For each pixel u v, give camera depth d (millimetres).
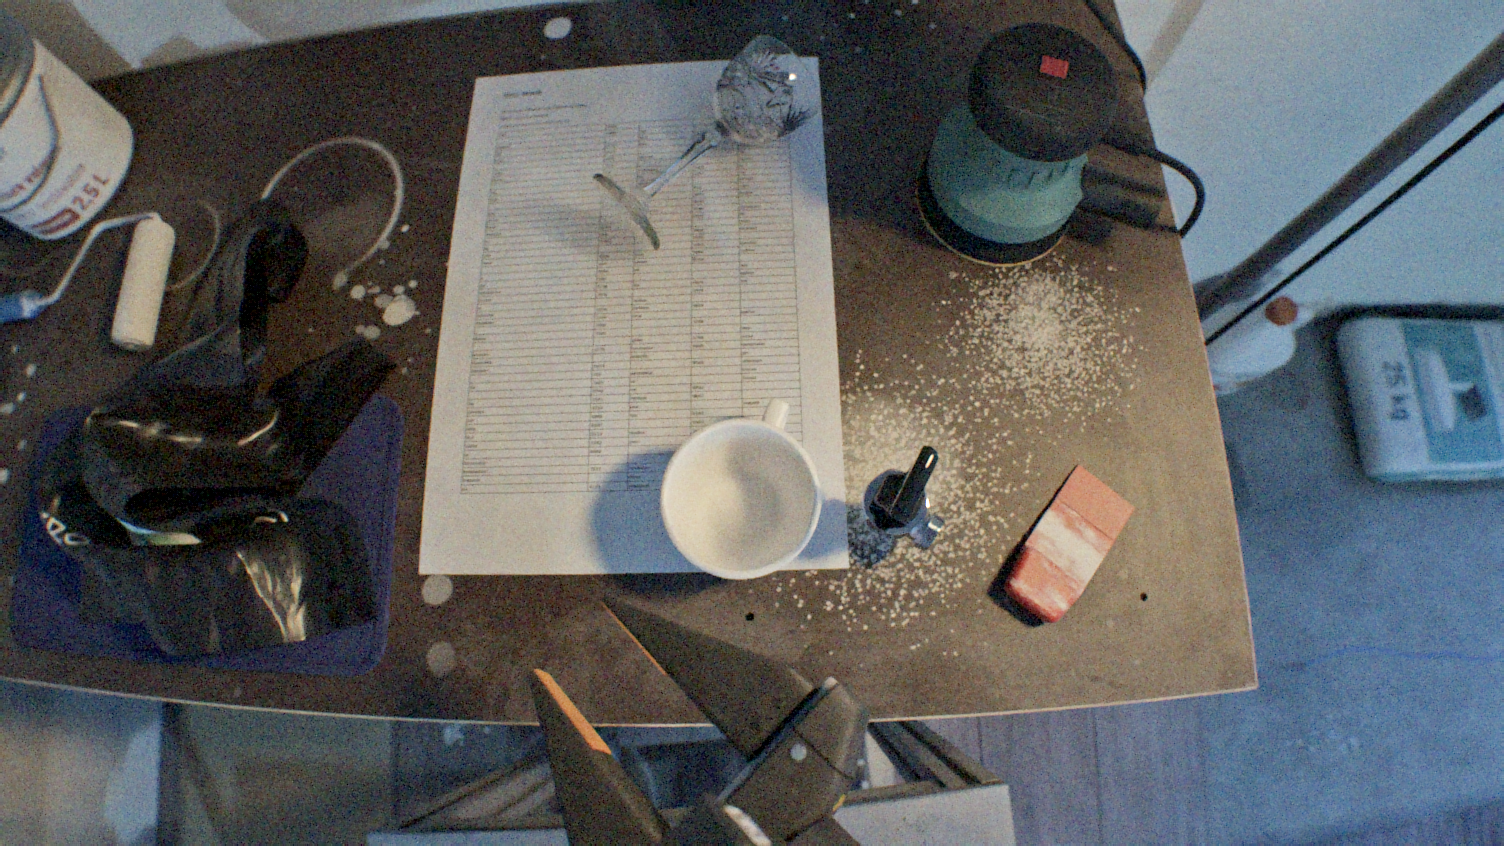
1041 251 537
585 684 469
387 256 562
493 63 612
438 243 563
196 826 1153
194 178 594
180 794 1169
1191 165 889
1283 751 1159
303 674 473
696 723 461
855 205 561
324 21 625
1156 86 748
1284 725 1172
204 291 536
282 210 539
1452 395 1218
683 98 592
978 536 489
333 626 476
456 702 467
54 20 562
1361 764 1142
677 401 520
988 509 494
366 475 507
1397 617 1213
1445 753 1135
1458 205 946
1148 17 651
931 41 605
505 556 493
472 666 474
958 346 527
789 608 480
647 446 511
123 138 591
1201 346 522
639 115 589
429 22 630
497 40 620
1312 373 1353
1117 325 528
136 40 608
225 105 616
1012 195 488
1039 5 615
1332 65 692
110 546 429
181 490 477
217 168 595
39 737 946
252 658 472
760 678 288
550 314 541
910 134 578
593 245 556
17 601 485
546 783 749
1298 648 1208
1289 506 1281
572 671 472
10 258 582
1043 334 527
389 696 469
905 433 510
